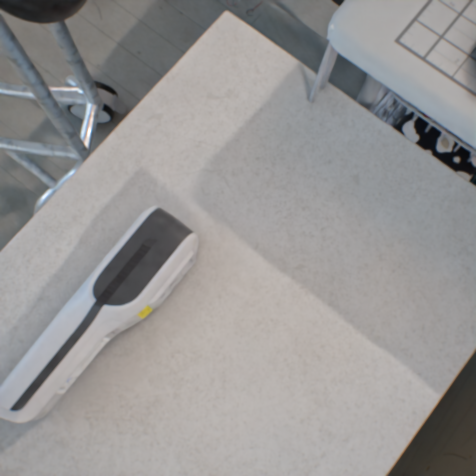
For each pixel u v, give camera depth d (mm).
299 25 1526
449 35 466
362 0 473
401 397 544
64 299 565
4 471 529
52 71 1494
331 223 583
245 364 551
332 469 529
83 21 1529
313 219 584
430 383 547
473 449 812
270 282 569
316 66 1498
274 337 557
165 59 1503
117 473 528
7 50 769
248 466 530
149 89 1483
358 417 540
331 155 600
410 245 578
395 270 572
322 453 532
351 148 602
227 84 619
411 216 585
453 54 462
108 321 504
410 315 562
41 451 533
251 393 545
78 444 534
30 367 497
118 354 553
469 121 450
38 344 503
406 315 562
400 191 591
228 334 558
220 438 535
